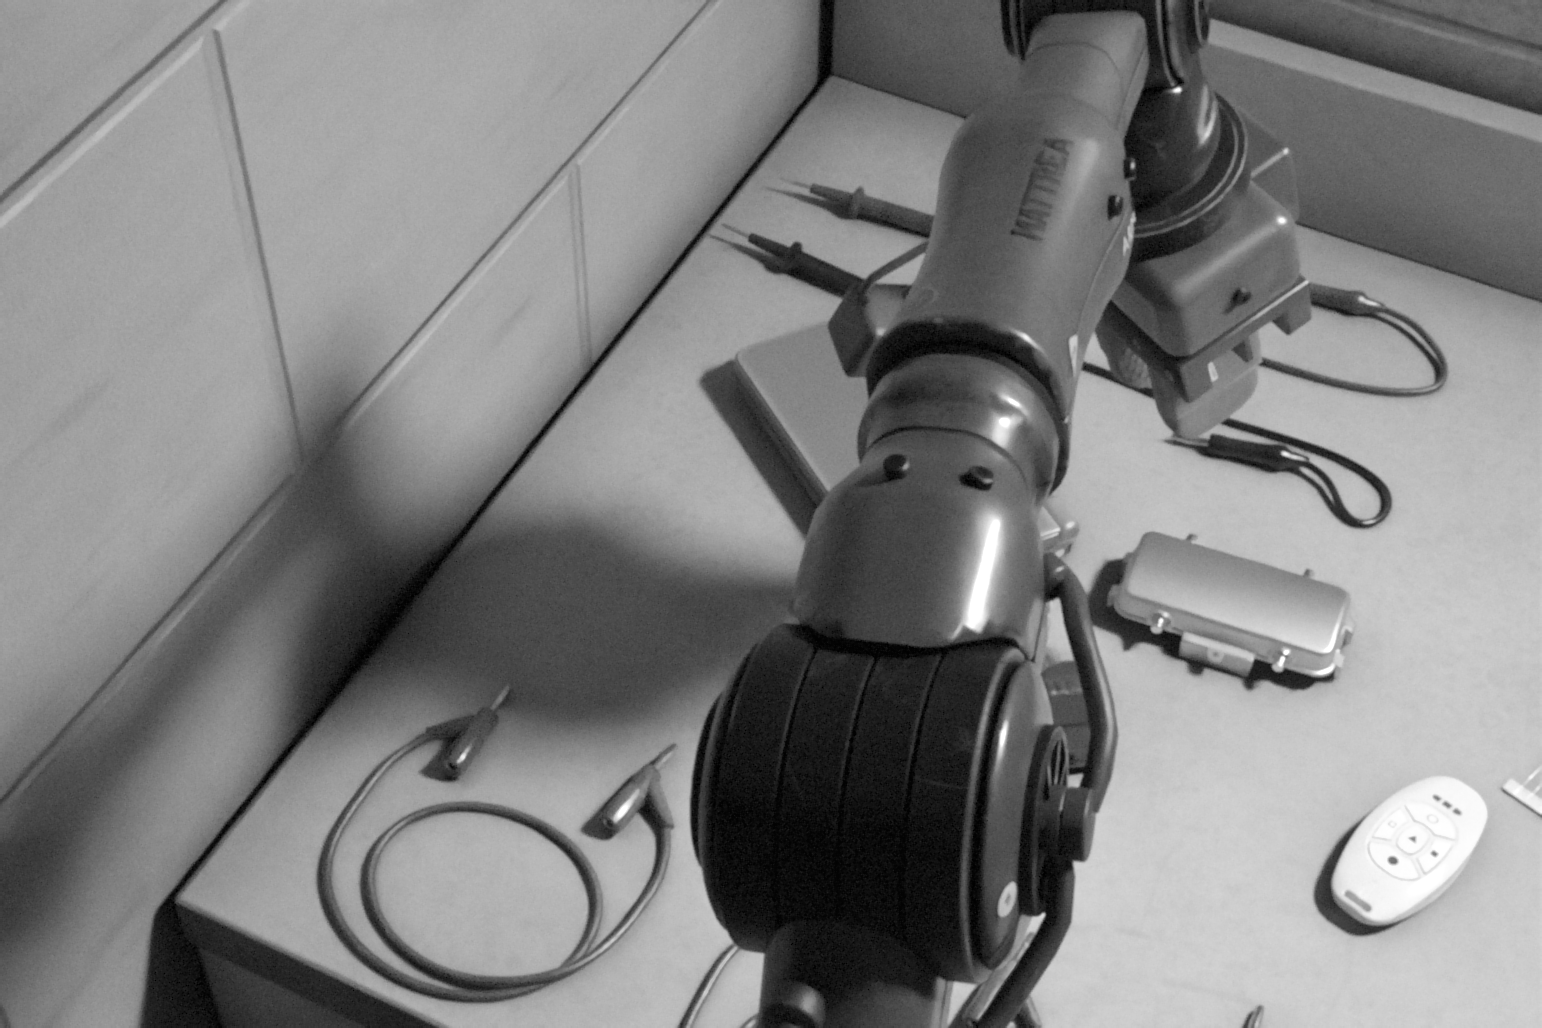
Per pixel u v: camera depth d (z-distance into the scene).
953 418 0.529
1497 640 0.980
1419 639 0.980
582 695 0.954
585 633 0.975
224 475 0.828
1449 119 1.073
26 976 0.825
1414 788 0.913
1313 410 1.069
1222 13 1.120
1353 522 1.019
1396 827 0.898
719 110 1.128
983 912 0.471
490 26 0.890
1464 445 1.055
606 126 1.016
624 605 0.986
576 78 0.973
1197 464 1.045
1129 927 0.885
